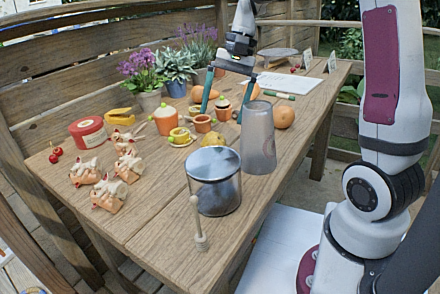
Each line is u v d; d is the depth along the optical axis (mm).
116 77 978
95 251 1076
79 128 651
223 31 1451
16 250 418
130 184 521
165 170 555
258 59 1451
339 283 291
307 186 1592
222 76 1189
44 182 568
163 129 678
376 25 224
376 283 265
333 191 1529
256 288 468
